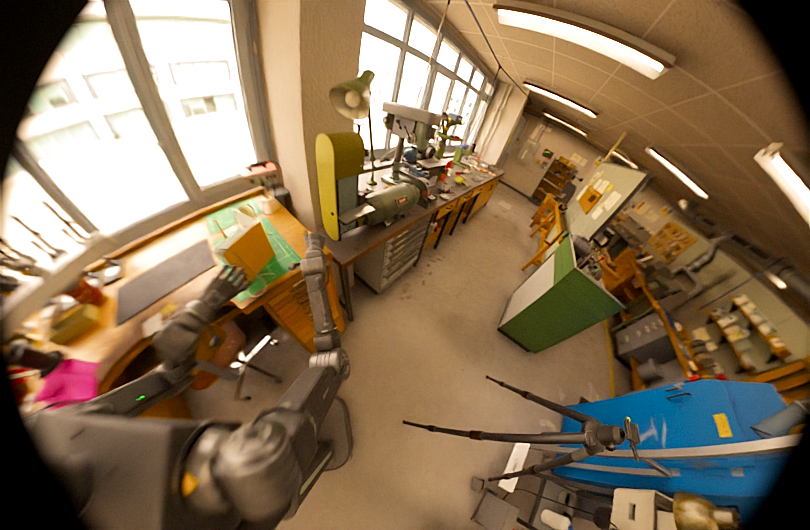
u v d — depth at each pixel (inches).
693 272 57.48
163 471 2.53
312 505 24.85
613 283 104.91
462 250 101.29
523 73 70.11
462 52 61.71
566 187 122.20
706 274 49.09
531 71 63.02
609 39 17.84
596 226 61.27
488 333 70.06
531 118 159.03
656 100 27.71
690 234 65.85
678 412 18.21
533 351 64.25
